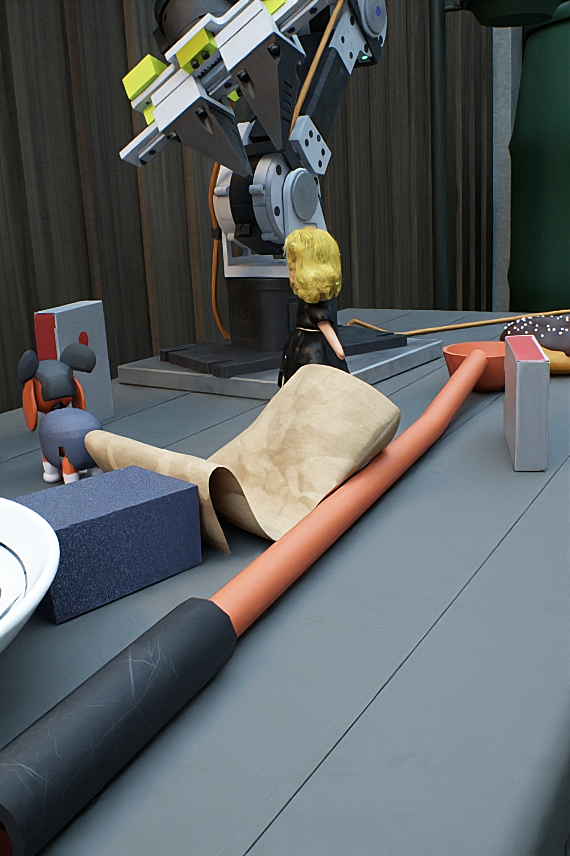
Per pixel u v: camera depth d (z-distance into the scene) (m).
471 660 0.298
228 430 0.617
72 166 0.897
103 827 0.225
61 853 0.216
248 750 0.255
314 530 0.374
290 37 0.582
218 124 0.589
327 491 0.418
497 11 1.119
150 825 0.225
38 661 0.312
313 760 0.248
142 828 0.224
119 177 0.954
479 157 2.037
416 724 0.263
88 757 0.225
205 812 0.229
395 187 1.609
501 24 1.182
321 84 0.760
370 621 0.330
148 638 0.272
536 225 1.686
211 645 0.282
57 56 0.862
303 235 0.545
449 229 1.880
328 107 0.772
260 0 0.565
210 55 0.583
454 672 0.291
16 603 0.281
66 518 0.343
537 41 1.641
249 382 0.706
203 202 1.088
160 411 0.685
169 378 0.759
